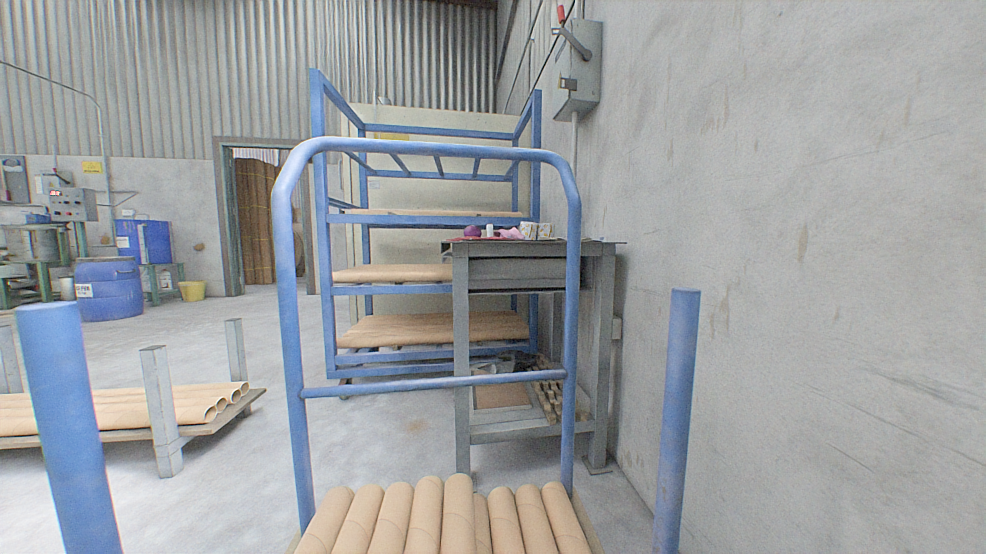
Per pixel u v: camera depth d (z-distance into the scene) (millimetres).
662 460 314
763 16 476
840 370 385
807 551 420
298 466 500
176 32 3347
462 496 506
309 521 516
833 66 386
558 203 1522
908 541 320
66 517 204
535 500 549
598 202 1077
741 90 519
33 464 891
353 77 3764
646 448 806
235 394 1088
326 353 1272
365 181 1735
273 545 683
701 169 611
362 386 515
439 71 3949
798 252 434
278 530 720
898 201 330
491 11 3971
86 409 212
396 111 1906
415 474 911
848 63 371
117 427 882
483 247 795
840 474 383
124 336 2130
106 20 3201
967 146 281
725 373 559
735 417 538
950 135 291
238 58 3503
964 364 284
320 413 1225
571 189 559
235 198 3694
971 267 280
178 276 3548
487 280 861
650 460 788
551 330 1364
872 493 351
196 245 3535
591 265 911
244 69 3516
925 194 309
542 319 1853
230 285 3666
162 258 3170
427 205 2005
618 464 953
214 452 982
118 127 3346
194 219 3517
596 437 922
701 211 613
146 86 3356
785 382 453
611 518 769
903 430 326
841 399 383
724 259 560
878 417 347
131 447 989
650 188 779
